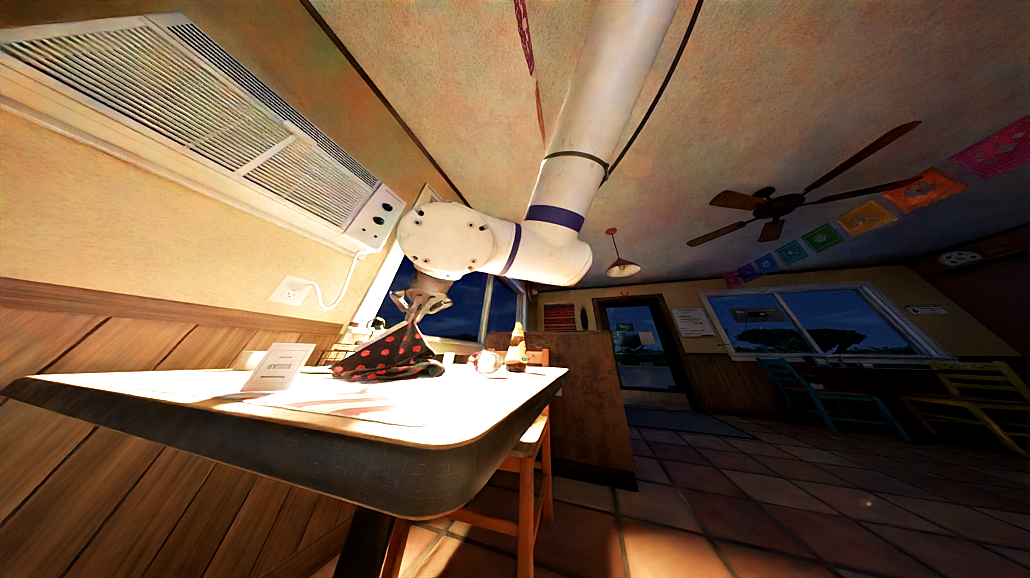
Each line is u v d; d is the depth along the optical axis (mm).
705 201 1676
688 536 717
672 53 870
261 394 188
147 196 419
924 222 1869
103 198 379
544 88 992
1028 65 883
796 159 1313
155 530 382
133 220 403
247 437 118
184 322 437
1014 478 1132
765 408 2266
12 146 321
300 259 638
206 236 480
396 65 924
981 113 1054
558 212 239
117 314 375
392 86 996
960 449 1509
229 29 560
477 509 822
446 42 853
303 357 220
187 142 404
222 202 509
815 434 1762
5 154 317
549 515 772
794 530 752
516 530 507
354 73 901
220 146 443
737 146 1241
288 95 665
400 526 565
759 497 931
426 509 80
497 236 223
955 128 1123
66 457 327
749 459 1288
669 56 879
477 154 1324
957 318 2198
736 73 927
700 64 901
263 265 561
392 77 964
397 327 428
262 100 516
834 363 2292
